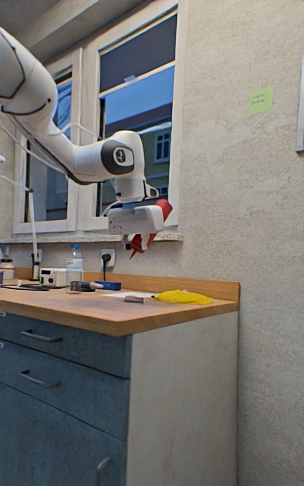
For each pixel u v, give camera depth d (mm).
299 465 1020
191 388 877
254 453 1100
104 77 1818
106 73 1809
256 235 1119
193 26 1318
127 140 848
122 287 1469
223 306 1036
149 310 801
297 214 1044
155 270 1377
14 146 2362
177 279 1288
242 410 1127
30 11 1971
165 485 780
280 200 1077
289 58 1088
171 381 796
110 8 1709
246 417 1118
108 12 1734
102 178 836
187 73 1324
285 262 1059
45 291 1200
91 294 1153
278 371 1060
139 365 693
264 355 1088
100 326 664
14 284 1419
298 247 1037
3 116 2299
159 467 759
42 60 2147
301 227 1035
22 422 868
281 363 1055
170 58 1539
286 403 1044
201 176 1261
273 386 1068
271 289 1081
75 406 745
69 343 769
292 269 1045
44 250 1876
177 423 821
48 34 1920
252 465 1103
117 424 665
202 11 1297
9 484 885
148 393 721
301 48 1069
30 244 1966
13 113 662
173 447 807
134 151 860
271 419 1070
